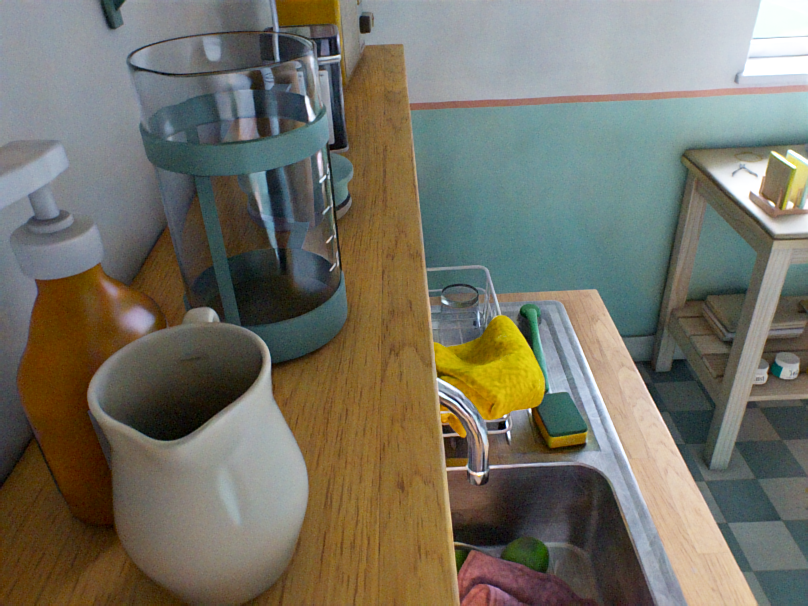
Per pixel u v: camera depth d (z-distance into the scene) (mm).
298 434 353
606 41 2057
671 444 1066
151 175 553
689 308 2485
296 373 397
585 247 2437
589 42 2057
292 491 257
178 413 283
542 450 1069
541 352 1244
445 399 673
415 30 2021
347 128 780
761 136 2236
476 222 2368
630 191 2325
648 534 921
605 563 1020
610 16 2019
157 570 242
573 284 2519
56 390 264
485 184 2292
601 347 1286
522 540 995
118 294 285
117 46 499
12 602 277
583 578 1062
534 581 972
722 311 2331
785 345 2278
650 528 928
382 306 455
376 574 281
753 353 1958
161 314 317
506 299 1441
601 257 2461
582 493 1058
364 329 433
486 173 2271
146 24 559
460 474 1040
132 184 513
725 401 2071
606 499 1016
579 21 2024
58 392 264
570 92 2136
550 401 1116
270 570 262
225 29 819
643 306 2584
